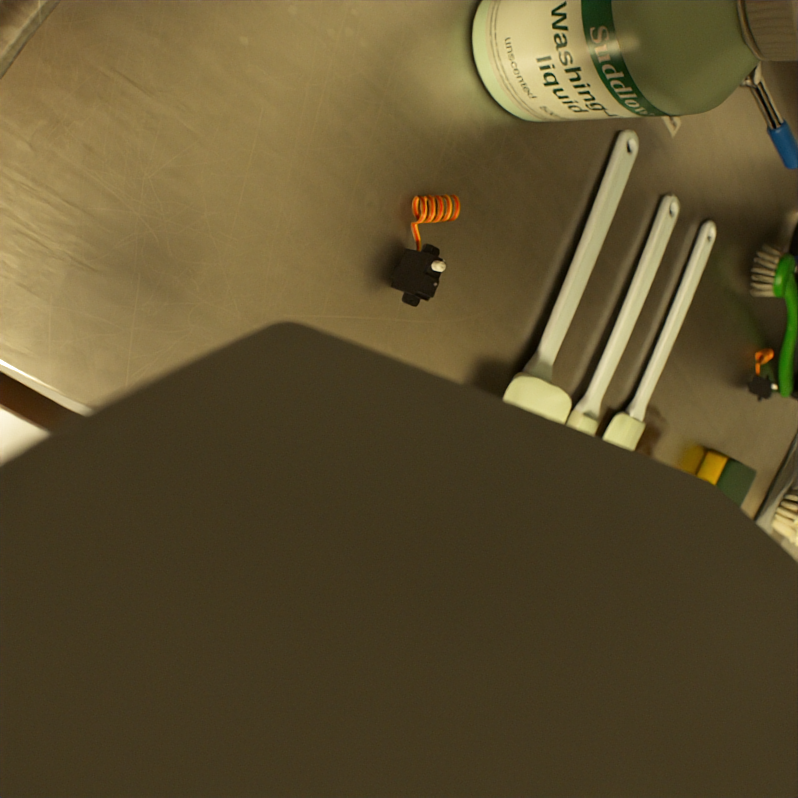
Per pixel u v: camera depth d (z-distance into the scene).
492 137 0.252
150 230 0.192
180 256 0.201
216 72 0.182
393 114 0.223
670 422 0.430
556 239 0.295
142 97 0.172
